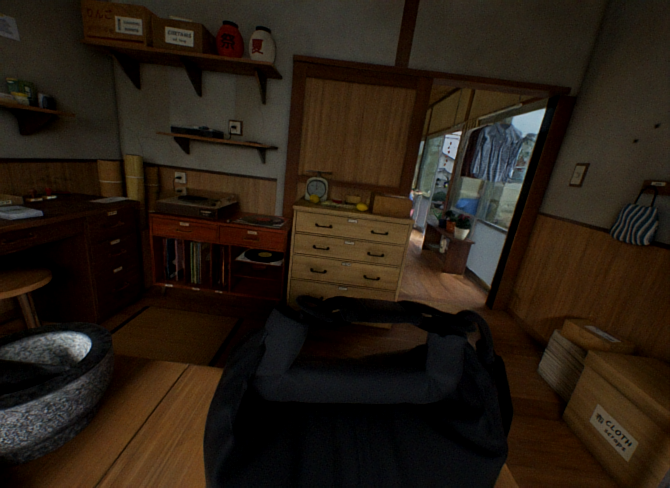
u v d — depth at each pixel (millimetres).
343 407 193
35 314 1307
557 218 1904
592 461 1127
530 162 2087
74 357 380
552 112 1927
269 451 155
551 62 1830
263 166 2101
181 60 1723
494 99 2991
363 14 1805
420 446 171
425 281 2772
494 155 2428
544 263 1970
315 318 171
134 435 348
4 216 1106
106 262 1544
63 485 290
